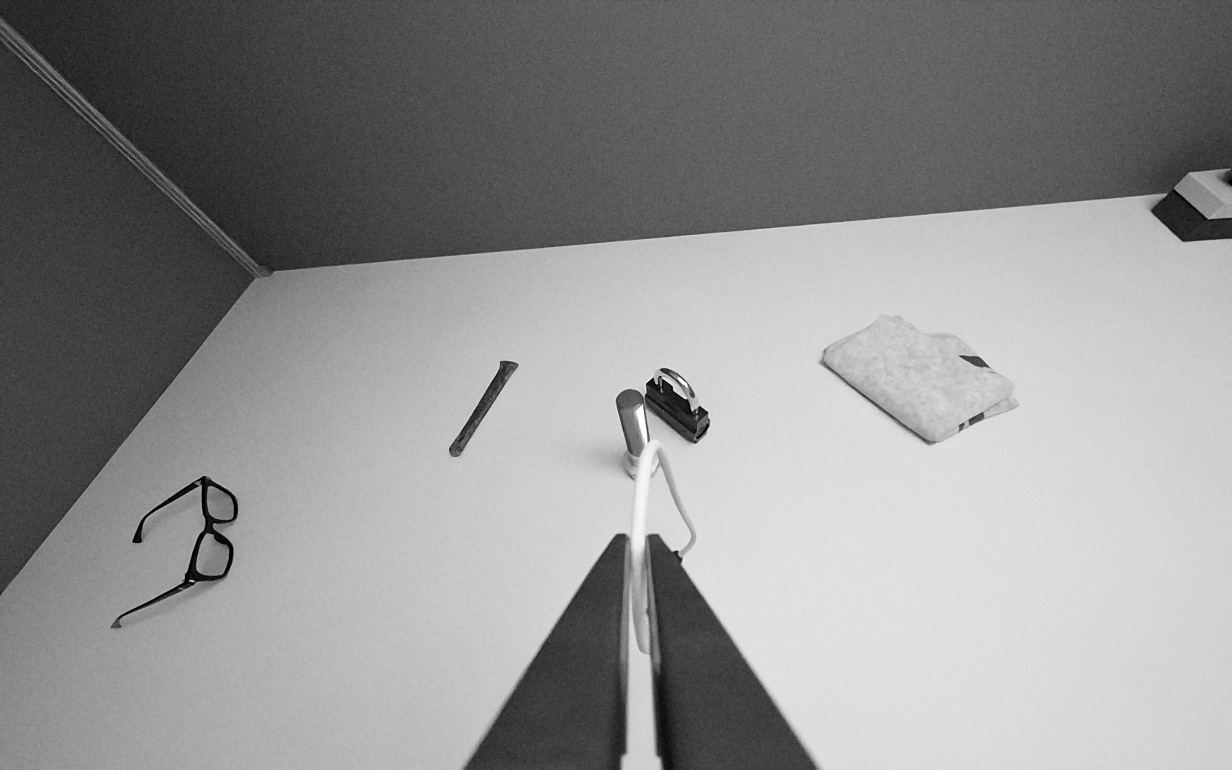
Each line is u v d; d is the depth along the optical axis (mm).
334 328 741
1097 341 480
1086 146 545
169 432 667
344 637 444
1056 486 406
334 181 697
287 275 867
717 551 427
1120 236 555
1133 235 553
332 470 569
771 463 468
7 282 560
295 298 815
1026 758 310
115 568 543
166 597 466
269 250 840
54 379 601
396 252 811
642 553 145
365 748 386
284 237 808
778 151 588
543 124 590
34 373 582
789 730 65
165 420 685
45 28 554
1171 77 480
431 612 443
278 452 604
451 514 502
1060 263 548
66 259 614
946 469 432
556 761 61
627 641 99
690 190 648
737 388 529
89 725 440
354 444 587
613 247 730
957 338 493
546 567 448
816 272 615
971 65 489
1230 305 476
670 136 586
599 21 490
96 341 644
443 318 704
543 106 571
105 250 655
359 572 481
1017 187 596
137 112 634
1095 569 365
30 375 579
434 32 515
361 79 566
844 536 414
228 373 723
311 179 699
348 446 587
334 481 558
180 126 646
